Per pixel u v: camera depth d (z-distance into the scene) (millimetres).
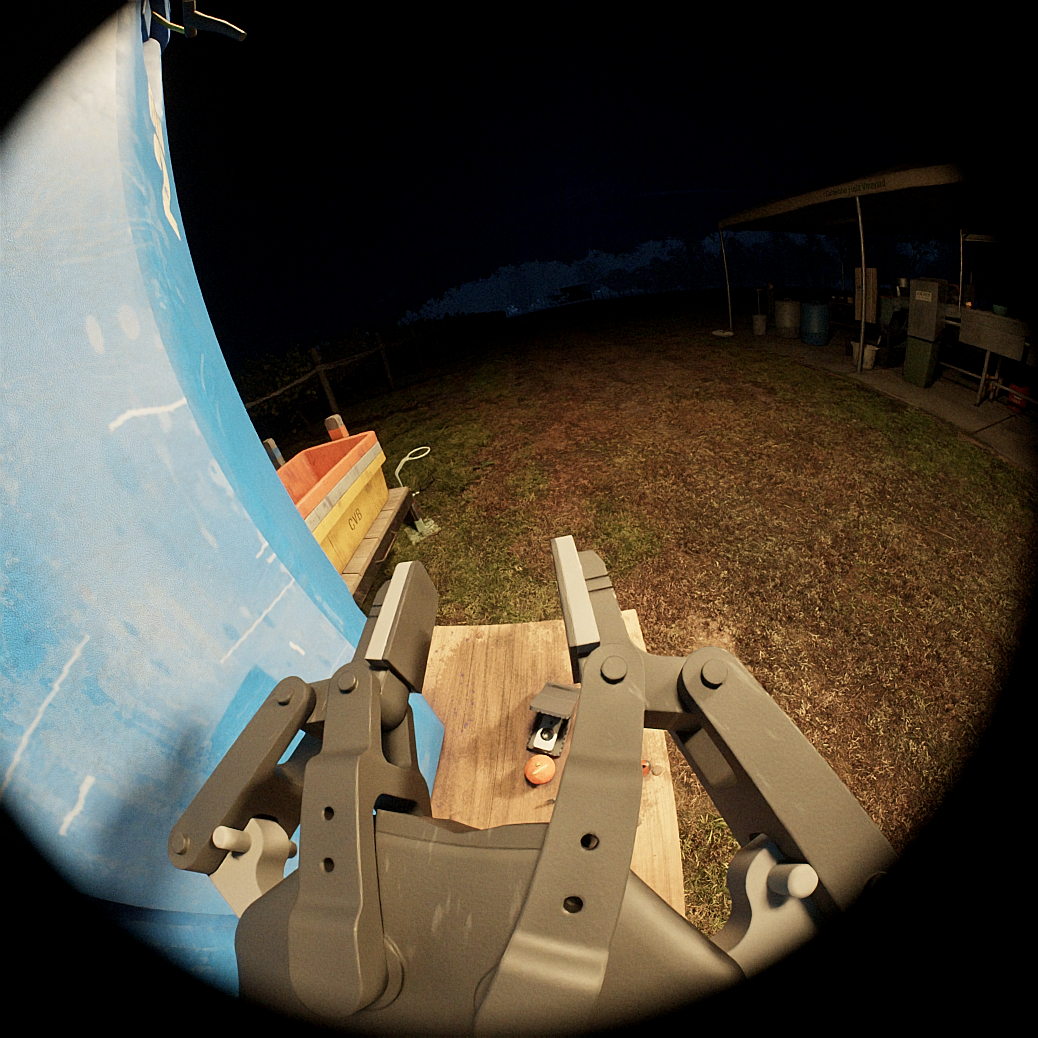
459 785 302
